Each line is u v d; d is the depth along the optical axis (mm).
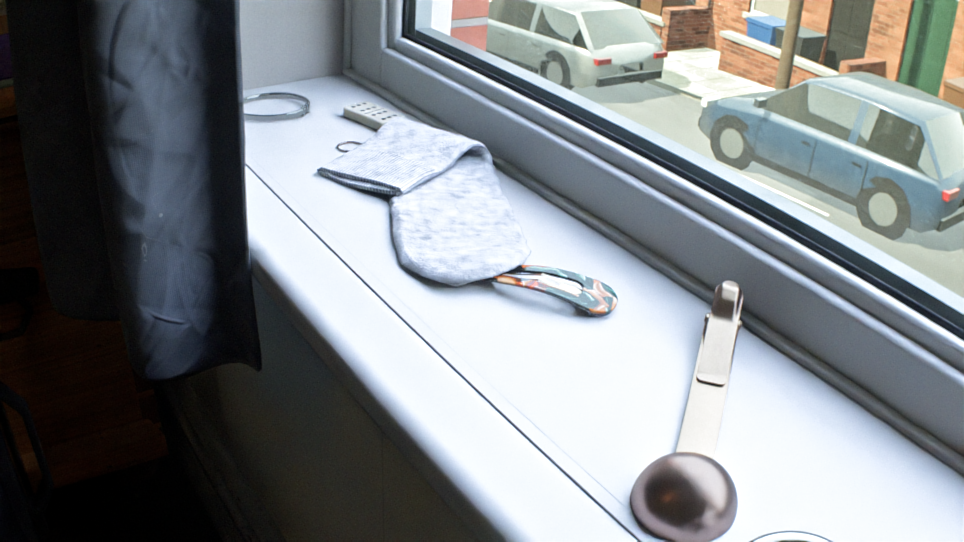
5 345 812
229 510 874
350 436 549
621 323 436
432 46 667
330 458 597
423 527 488
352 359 399
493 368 397
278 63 723
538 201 553
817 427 369
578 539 308
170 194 458
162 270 472
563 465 343
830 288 402
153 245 463
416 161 566
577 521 316
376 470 526
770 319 432
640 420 370
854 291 390
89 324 865
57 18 457
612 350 415
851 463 347
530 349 412
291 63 730
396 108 687
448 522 457
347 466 571
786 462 348
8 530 621
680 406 380
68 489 1018
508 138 587
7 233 765
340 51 753
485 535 322
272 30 705
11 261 779
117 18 399
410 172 551
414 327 423
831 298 397
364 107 662
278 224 506
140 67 417
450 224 505
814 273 409
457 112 632
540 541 306
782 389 393
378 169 557
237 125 445
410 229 497
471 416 367
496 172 588
